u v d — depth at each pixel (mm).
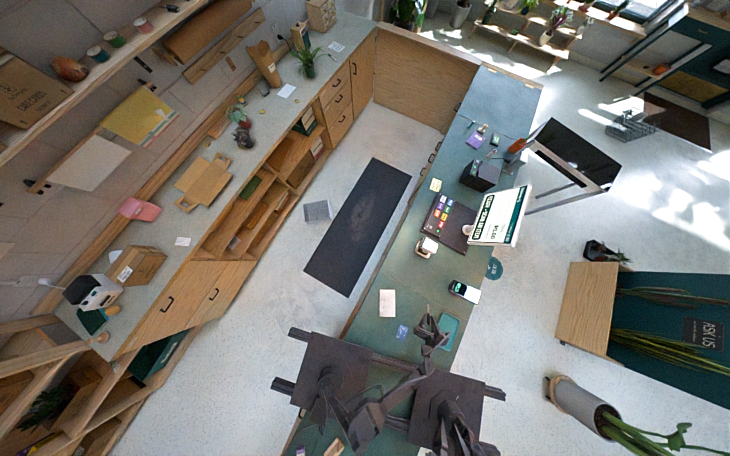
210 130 1238
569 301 1762
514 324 1764
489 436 1514
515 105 1374
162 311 1022
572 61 2838
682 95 2673
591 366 1668
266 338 1698
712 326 1071
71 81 637
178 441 1463
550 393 1539
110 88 785
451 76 1718
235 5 954
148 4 764
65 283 929
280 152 1667
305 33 1381
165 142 1069
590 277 1691
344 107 1882
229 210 1366
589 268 1736
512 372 1650
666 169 2301
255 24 1174
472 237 849
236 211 1373
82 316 913
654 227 2069
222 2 914
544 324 1766
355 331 938
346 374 837
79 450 1237
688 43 2179
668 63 2387
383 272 1021
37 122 590
